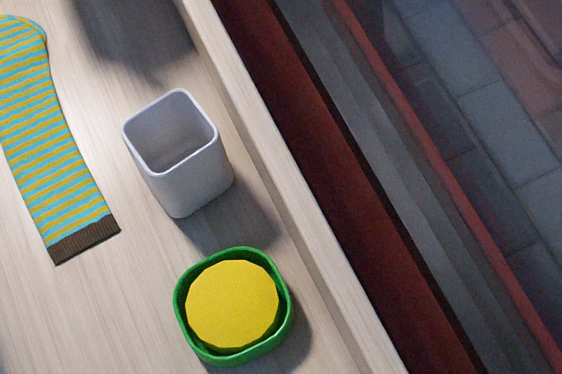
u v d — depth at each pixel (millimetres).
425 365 1076
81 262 755
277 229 761
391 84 1234
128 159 793
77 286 746
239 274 724
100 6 864
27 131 807
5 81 830
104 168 791
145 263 753
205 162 725
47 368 718
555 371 1067
